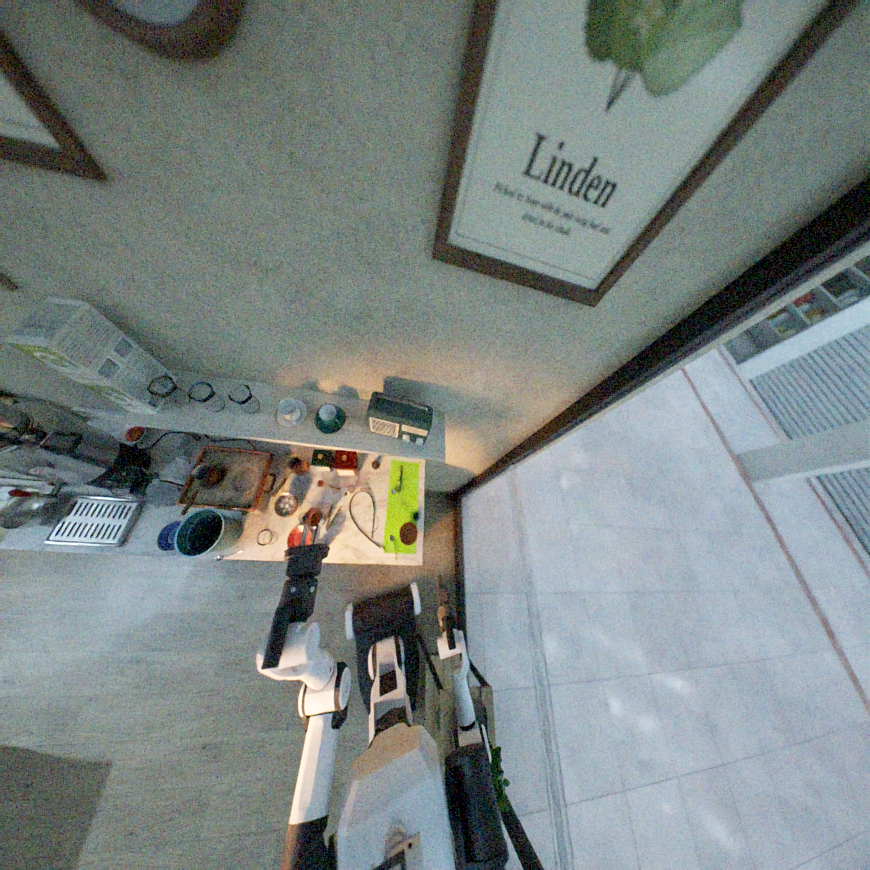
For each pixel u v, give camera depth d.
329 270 0.436
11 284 0.462
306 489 1.060
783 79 0.224
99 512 0.853
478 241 0.379
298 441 0.699
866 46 0.210
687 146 0.276
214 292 0.480
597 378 0.674
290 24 0.223
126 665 1.280
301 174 0.321
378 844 0.424
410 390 0.763
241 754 1.248
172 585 1.463
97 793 1.087
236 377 0.732
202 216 0.365
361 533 1.038
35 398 0.883
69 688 1.197
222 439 1.065
